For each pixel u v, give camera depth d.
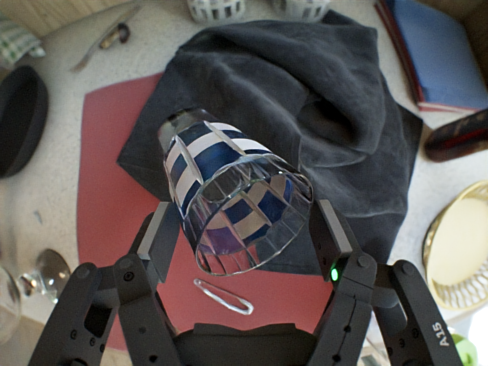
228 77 0.215
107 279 0.074
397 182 0.214
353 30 0.219
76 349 0.050
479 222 0.221
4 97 0.283
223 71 0.219
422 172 0.240
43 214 0.272
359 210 0.210
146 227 0.099
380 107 0.198
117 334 0.249
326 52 0.208
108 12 0.296
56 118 0.283
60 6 0.252
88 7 0.279
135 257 0.078
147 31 0.283
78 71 0.288
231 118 0.232
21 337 1.193
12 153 0.284
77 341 0.052
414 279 0.061
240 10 0.260
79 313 0.057
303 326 0.236
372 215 0.214
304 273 0.229
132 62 0.280
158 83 0.258
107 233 0.261
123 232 0.260
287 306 0.240
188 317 0.246
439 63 0.228
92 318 0.072
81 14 0.290
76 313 0.056
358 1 0.266
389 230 0.215
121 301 0.062
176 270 0.252
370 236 0.223
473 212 0.224
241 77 0.222
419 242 0.233
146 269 0.079
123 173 0.266
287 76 0.216
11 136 0.288
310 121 0.240
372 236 0.221
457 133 0.174
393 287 0.064
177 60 0.249
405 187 0.209
